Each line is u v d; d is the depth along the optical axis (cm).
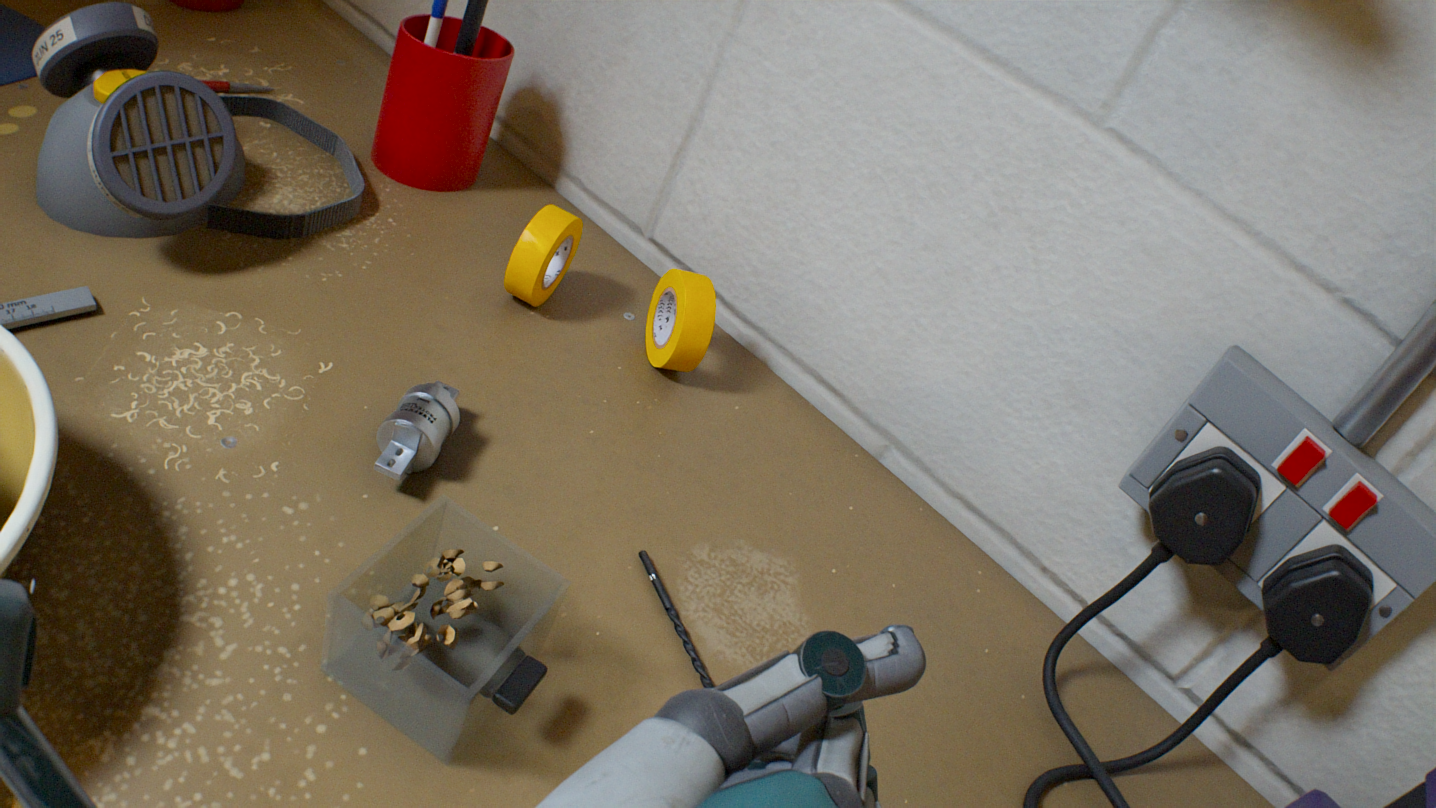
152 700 25.2
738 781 16.3
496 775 28.9
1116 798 37.3
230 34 64.2
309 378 39.6
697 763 16.0
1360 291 34.7
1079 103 40.6
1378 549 33.1
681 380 51.7
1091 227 42.1
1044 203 43.2
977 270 46.6
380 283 47.3
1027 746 39.7
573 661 34.0
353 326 43.7
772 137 52.1
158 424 33.7
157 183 37.5
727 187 55.1
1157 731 44.0
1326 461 33.8
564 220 48.7
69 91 43.1
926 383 50.5
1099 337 43.4
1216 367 36.4
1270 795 43.1
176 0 64.4
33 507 21.9
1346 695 39.2
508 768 29.3
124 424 32.9
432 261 50.9
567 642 34.6
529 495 39.9
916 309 49.6
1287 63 33.9
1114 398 43.8
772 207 53.5
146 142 36.8
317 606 30.9
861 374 53.0
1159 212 39.7
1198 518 35.5
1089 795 38.6
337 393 39.7
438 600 31.6
